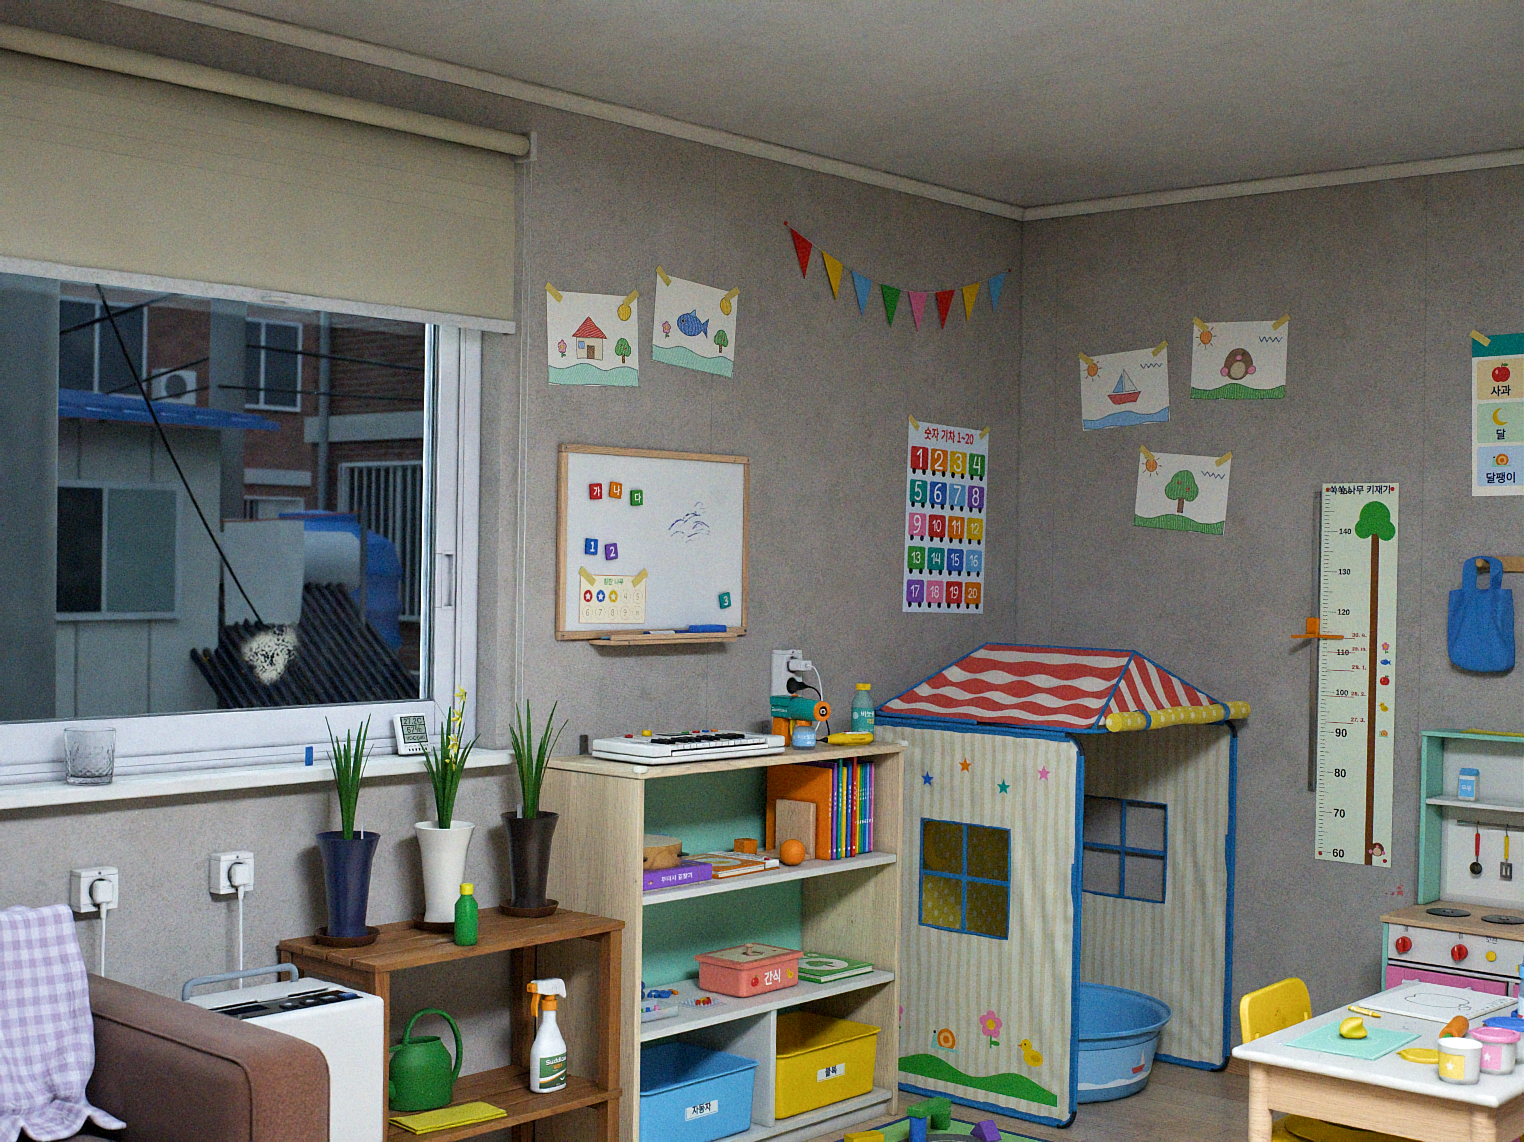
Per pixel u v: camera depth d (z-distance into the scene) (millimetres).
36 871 3316
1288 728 4943
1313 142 4531
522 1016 4081
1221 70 3882
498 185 4043
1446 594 4671
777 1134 4325
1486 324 4609
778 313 4725
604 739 4155
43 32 3244
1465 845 4610
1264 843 4985
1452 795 4633
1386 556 4768
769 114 4357
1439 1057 3089
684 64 3919
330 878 3627
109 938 3421
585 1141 4054
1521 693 4548
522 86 4077
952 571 5269
